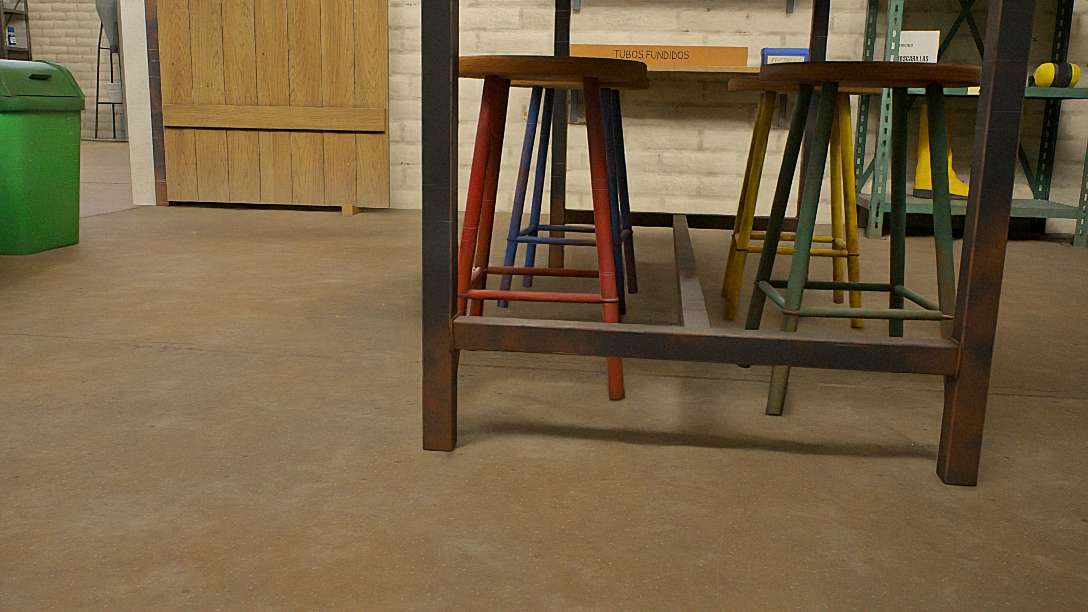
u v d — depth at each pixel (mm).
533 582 800
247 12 3384
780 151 3478
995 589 805
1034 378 1470
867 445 1153
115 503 936
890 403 1325
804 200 1234
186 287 2035
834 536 901
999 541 897
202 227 3014
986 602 783
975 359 1001
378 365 1459
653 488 1007
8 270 2187
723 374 1453
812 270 2451
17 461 1038
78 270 2208
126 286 2031
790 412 1275
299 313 1808
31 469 1017
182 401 1261
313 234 2910
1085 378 1477
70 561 816
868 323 1836
